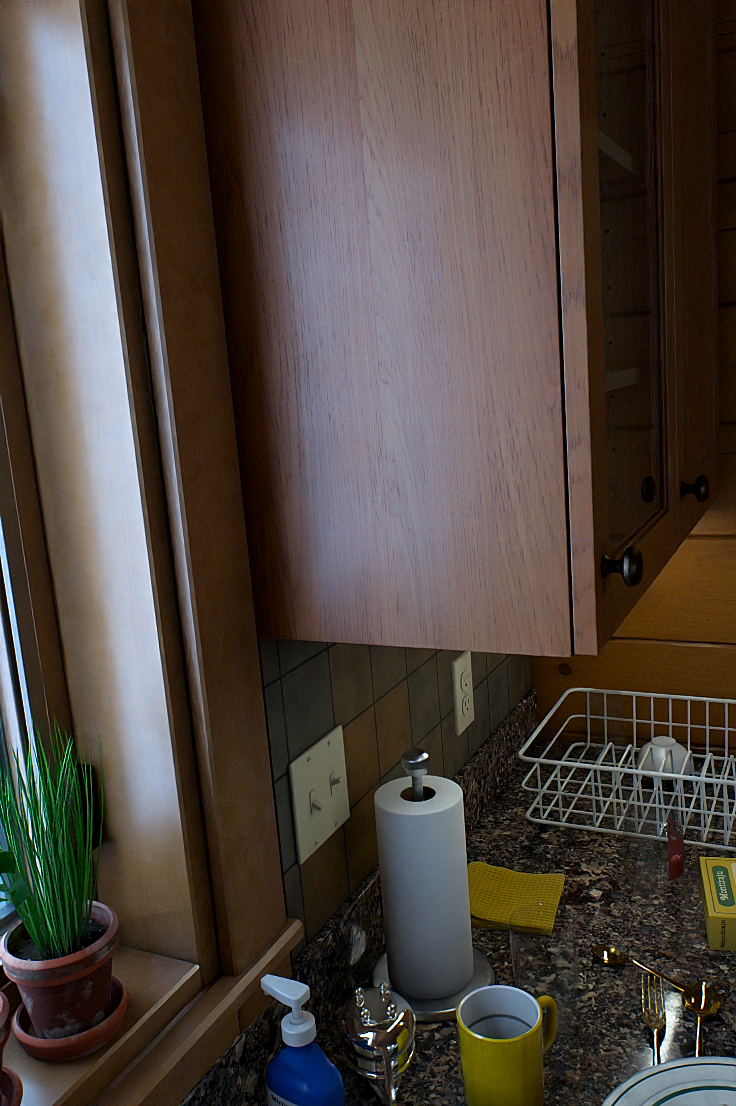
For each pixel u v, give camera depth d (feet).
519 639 2.701
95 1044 2.544
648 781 5.219
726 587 5.257
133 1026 2.643
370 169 2.607
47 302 2.636
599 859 4.465
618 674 5.627
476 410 2.616
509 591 2.684
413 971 3.506
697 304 4.275
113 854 2.974
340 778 3.506
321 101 2.628
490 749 5.065
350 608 2.923
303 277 2.762
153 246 2.549
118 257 2.525
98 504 2.706
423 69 2.488
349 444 2.808
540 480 2.578
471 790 4.813
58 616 2.865
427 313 2.620
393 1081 2.961
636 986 3.562
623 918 3.991
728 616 5.284
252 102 2.718
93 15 2.427
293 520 2.947
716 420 4.946
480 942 3.904
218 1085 2.873
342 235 2.682
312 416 2.843
